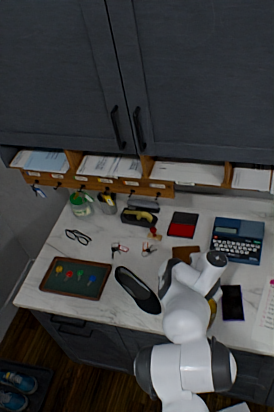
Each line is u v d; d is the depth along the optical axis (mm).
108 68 975
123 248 1713
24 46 996
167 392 866
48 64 1021
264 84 914
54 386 2255
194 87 967
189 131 1079
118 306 1536
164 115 1057
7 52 1023
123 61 949
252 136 1039
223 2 796
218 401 2095
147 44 908
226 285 1527
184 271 1245
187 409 829
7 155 1408
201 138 1087
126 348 1811
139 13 856
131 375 2241
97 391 2207
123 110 1067
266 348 1359
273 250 1615
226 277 1560
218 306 1484
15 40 988
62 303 1576
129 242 1735
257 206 1694
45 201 2112
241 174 1241
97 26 895
